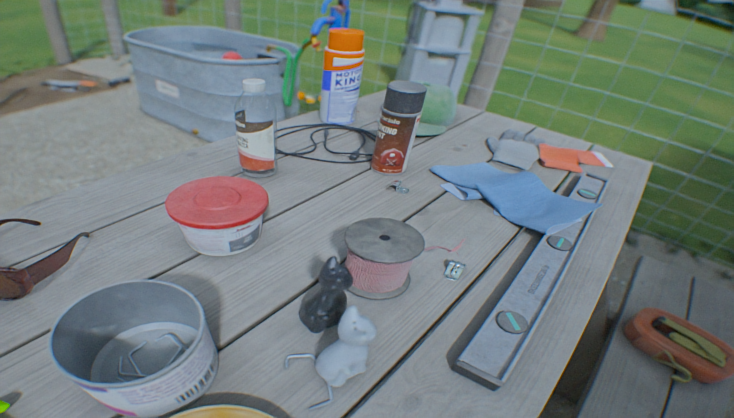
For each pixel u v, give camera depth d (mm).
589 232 626
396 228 466
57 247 505
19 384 336
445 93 920
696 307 862
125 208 591
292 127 887
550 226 569
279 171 718
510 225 627
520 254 567
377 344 420
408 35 3155
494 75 1794
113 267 484
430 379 387
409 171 755
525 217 638
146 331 405
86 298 334
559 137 968
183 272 488
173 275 482
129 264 492
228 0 2488
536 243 592
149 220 570
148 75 2266
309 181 696
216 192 504
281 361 394
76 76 3175
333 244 555
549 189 690
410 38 3030
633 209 699
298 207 626
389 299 477
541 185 693
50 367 358
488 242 586
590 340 890
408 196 678
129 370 364
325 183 695
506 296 467
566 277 531
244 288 474
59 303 427
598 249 589
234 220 459
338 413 350
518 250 574
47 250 503
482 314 466
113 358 373
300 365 392
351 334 318
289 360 396
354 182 705
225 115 2085
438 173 737
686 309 856
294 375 381
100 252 505
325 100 891
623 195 741
